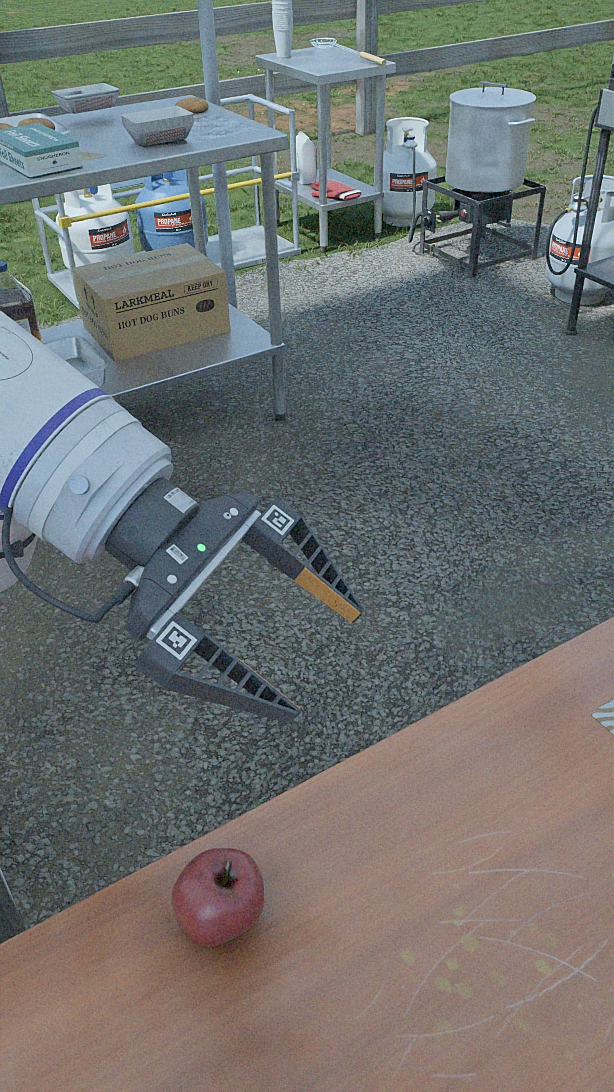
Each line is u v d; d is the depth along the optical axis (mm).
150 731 1926
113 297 2594
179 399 3073
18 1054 601
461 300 3669
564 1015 612
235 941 658
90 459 511
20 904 1619
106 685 2035
